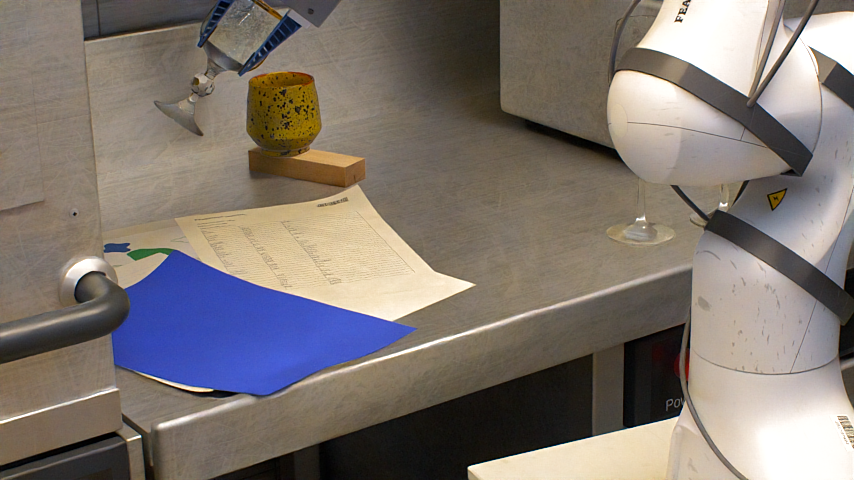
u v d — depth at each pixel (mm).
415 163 2036
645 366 1713
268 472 2321
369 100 2226
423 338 1537
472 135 2142
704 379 1277
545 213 1854
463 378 1529
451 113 2240
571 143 2100
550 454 1441
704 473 1281
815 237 1222
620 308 1622
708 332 1263
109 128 2017
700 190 1916
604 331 1618
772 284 1222
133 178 2005
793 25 1207
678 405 1757
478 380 1540
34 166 1263
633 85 1170
